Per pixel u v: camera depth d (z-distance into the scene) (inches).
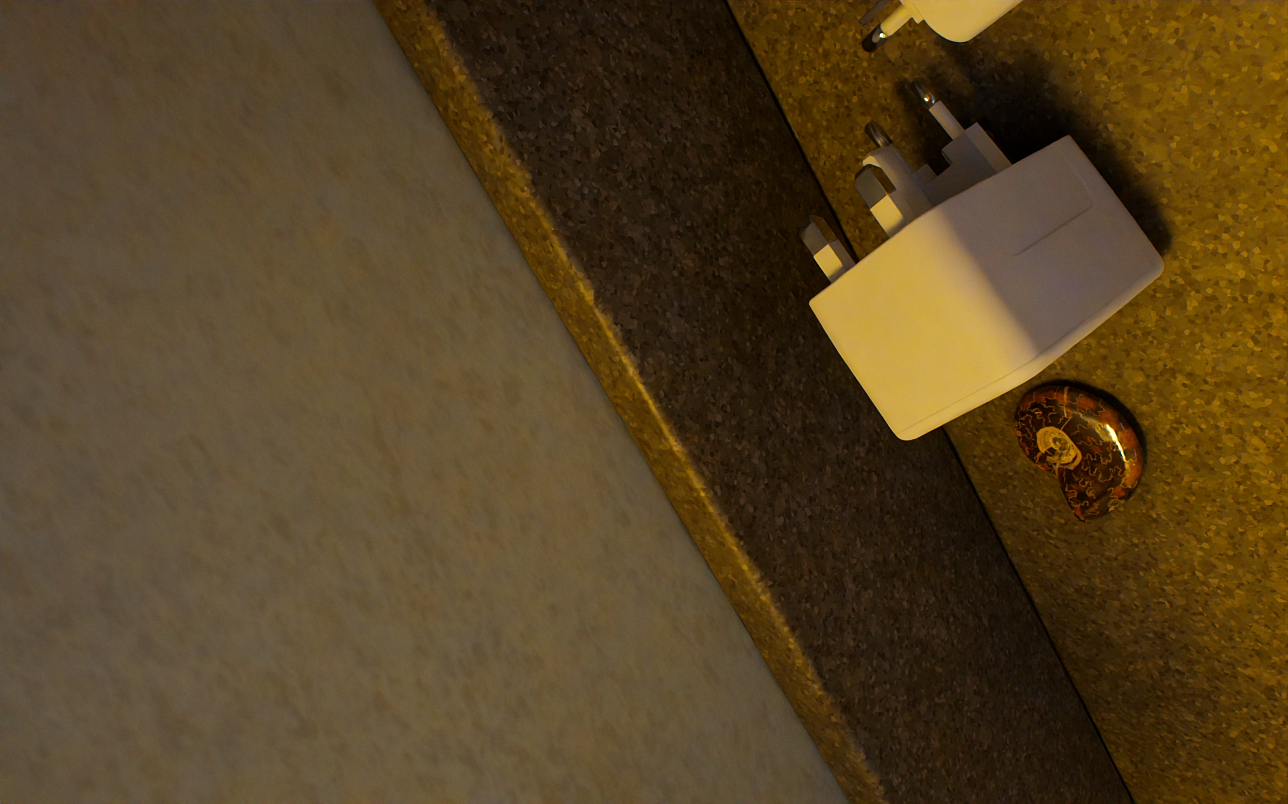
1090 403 11.41
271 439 8.70
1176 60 9.20
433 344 9.77
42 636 7.49
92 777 7.55
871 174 8.93
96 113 8.22
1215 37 8.91
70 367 7.85
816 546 11.53
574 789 10.02
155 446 8.14
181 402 8.30
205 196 8.65
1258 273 9.74
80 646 7.63
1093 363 11.40
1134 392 11.27
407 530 9.34
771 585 11.02
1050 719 13.81
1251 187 9.37
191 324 8.44
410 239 9.78
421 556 9.38
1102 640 13.54
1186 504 11.61
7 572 7.41
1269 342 10.03
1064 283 8.87
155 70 8.55
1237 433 10.75
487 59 9.74
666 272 10.74
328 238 9.27
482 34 9.75
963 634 12.93
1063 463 12.01
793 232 12.05
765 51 11.97
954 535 13.10
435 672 9.31
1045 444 12.09
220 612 8.26
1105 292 9.09
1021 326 8.46
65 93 8.10
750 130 11.85
